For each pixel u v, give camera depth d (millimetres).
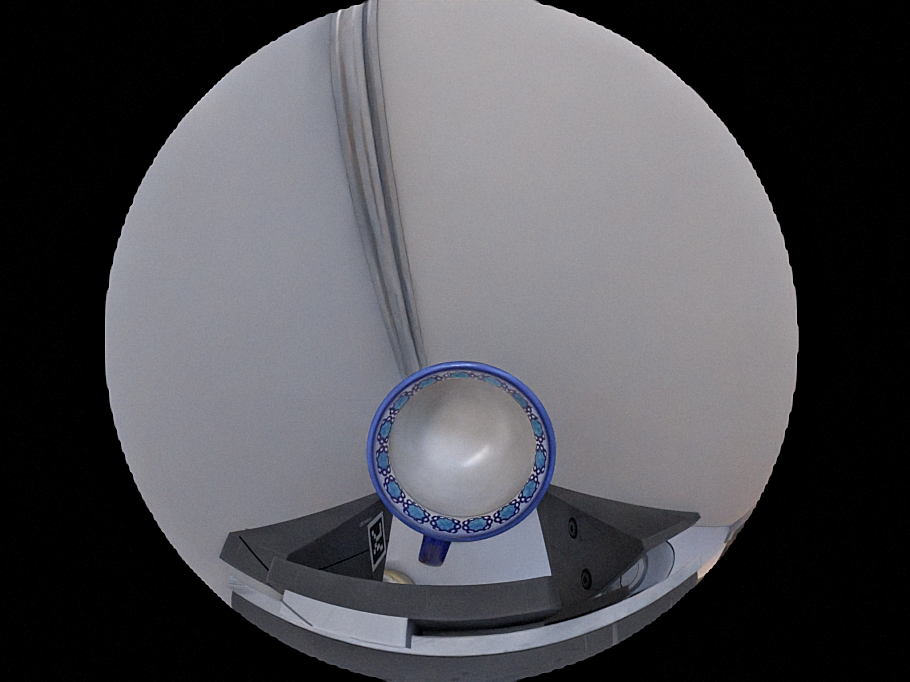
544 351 183
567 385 193
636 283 120
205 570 73
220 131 62
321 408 182
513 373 214
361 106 104
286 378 148
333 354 180
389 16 65
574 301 147
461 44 76
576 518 73
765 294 70
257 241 107
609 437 205
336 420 200
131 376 55
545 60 69
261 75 58
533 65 73
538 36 59
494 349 207
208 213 78
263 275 117
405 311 215
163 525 50
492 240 149
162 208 54
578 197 109
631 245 110
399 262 185
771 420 90
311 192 124
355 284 179
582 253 127
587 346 162
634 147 79
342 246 158
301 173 113
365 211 155
